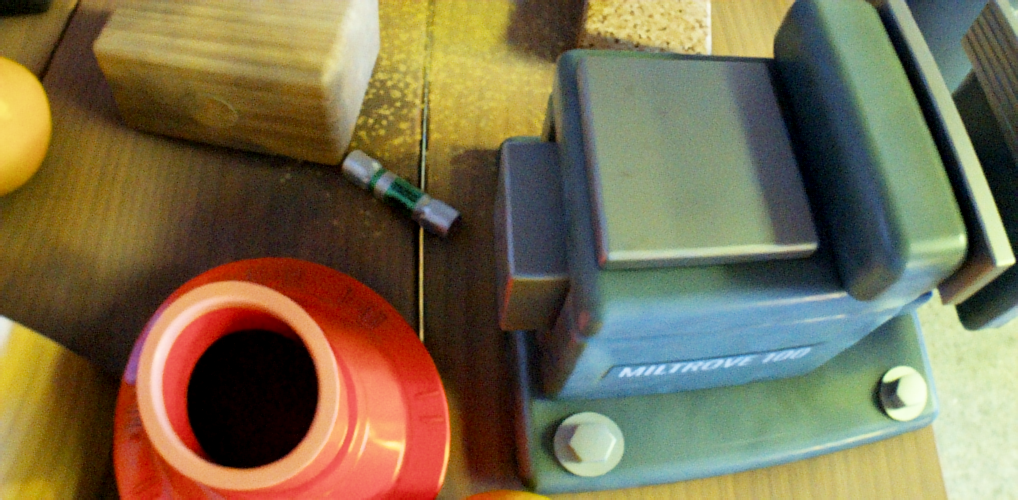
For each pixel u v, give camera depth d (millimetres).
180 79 239
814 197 181
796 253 163
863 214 155
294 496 155
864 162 160
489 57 335
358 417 175
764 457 219
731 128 180
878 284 150
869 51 182
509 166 197
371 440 177
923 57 183
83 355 206
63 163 253
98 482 180
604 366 185
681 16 334
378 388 192
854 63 178
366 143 294
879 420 231
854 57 180
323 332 190
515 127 313
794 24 193
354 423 174
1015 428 1149
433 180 289
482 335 251
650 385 212
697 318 159
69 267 225
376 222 272
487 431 227
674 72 189
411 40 334
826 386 239
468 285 263
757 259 163
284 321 170
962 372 1227
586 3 330
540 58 341
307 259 256
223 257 248
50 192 243
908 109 171
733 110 184
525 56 340
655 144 173
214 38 241
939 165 162
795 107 191
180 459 135
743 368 209
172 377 158
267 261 219
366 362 196
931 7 1402
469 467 217
